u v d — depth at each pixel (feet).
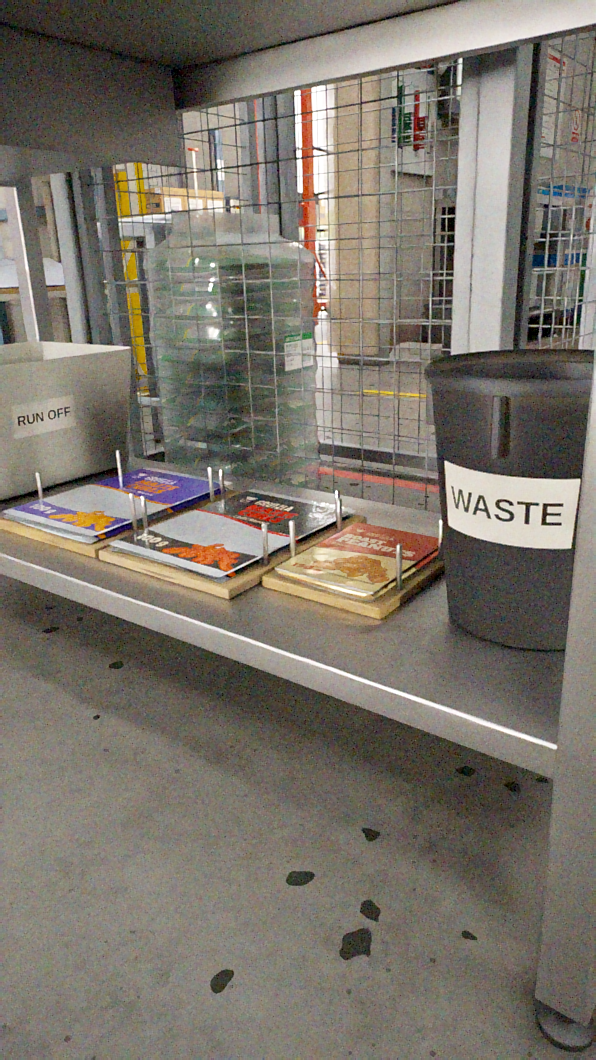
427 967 1.990
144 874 2.319
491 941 2.059
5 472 3.605
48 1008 1.918
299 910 2.173
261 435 5.510
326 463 6.951
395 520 3.219
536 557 1.994
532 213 3.460
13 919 2.179
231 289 4.865
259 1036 1.830
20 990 1.968
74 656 3.629
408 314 14.743
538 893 2.207
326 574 2.488
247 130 5.993
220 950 2.057
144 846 2.429
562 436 1.843
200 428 5.280
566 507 1.918
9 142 2.897
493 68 3.039
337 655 2.131
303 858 2.358
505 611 2.098
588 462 1.349
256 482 3.845
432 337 14.651
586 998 1.700
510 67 3.000
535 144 3.348
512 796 2.599
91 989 1.962
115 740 2.975
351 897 2.211
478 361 2.394
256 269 5.156
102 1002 1.927
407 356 14.280
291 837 2.445
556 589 2.025
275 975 1.981
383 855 2.360
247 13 2.748
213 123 28.500
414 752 2.843
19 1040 1.844
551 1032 1.796
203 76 3.424
